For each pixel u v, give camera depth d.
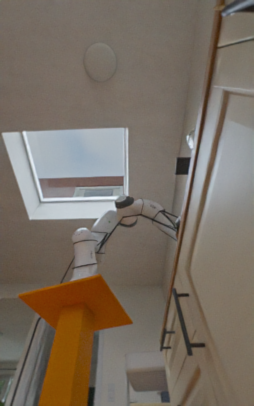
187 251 0.575
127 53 1.833
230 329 0.348
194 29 1.735
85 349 0.667
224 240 0.364
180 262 0.647
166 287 3.234
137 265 3.384
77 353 0.620
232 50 0.317
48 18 1.700
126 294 3.529
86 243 0.993
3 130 2.208
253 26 0.264
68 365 0.597
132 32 1.750
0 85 1.973
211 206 0.415
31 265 3.405
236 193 0.322
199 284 0.490
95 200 3.214
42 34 1.759
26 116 2.130
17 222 2.906
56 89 1.993
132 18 1.699
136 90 1.996
